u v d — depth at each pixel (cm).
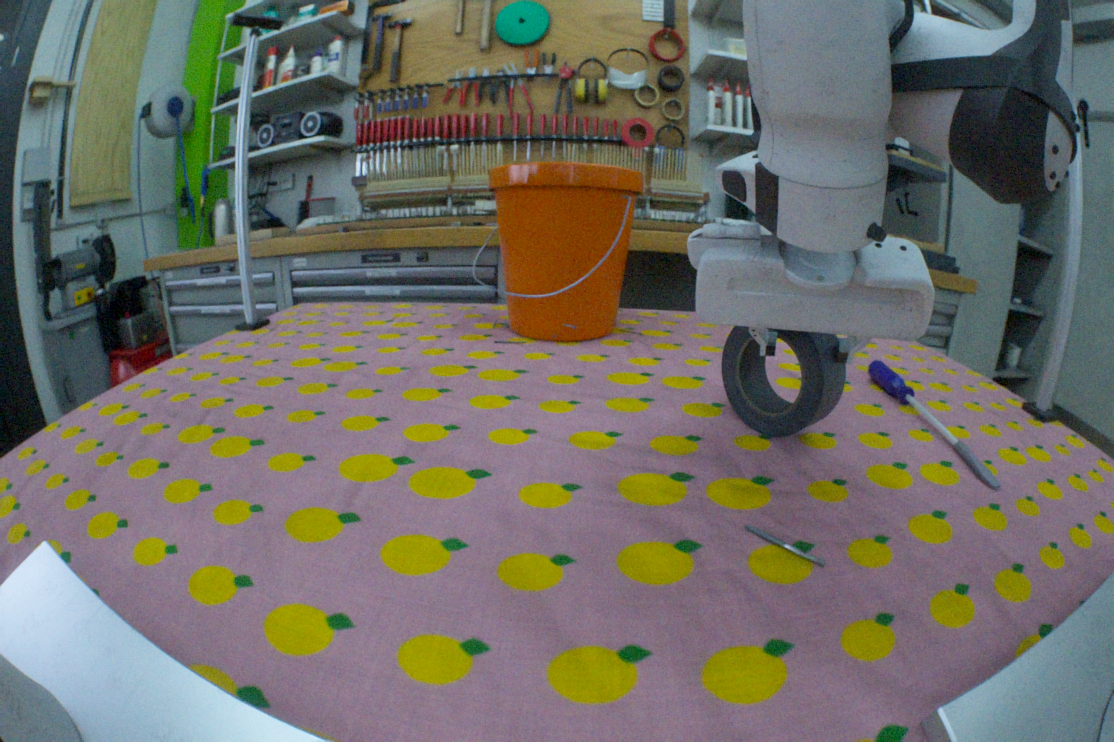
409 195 136.5
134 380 42.7
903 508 26.1
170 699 7.9
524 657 17.1
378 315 82.8
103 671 6.5
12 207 49.9
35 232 62.3
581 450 36.7
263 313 109.2
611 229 61.9
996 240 111.5
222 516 22.8
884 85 14.7
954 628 14.2
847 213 20.2
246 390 44.0
